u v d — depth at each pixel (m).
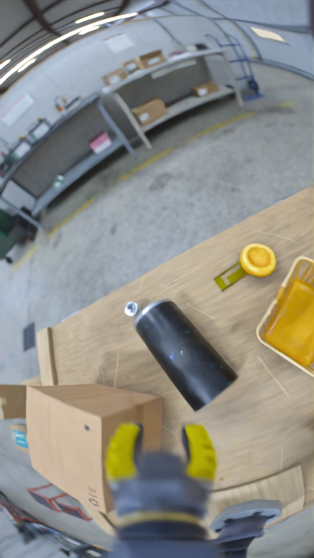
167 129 2.172
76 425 0.223
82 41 0.813
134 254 1.559
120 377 0.442
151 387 0.404
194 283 0.453
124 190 1.964
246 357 0.350
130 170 2.084
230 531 0.098
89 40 0.844
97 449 0.198
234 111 1.814
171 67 1.239
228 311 0.398
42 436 0.238
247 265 0.374
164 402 0.380
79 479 0.184
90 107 1.835
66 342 0.556
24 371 1.677
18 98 1.233
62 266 1.944
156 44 1.198
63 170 2.465
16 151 1.551
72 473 0.192
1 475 1.308
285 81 1.798
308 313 0.322
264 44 1.454
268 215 0.432
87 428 0.215
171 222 1.522
